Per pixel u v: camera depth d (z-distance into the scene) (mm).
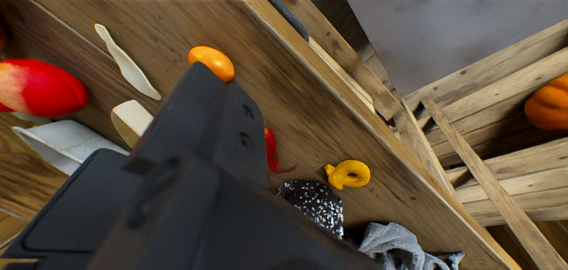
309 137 158
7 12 170
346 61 672
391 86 881
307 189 189
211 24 117
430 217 180
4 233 333
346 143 149
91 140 290
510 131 709
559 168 443
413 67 246
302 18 623
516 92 620
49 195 342
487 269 213
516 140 724
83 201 57
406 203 177
